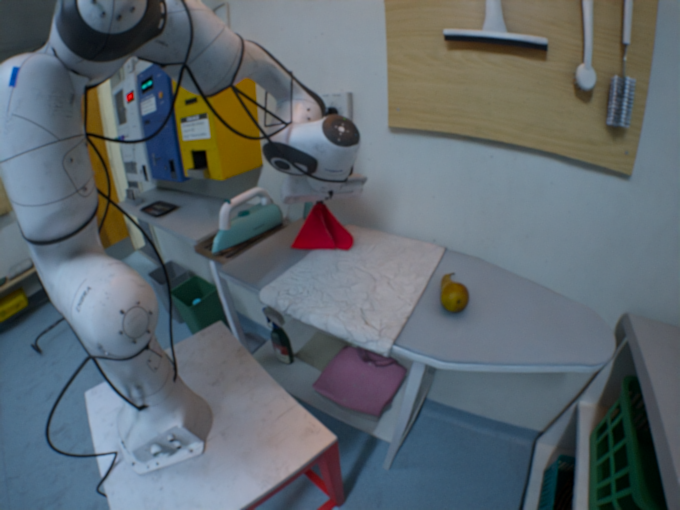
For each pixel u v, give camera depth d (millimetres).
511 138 558
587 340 423
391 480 908
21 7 710
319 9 656
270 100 908
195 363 583
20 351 1282
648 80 296
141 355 294
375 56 661
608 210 493
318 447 421
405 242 815
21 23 840
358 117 779
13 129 134
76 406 1047
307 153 488
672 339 382
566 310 511
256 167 1038
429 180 755
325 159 493
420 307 579
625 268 507
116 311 219
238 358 606
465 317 540
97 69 190
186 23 242
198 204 1255
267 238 878
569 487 594
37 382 1100
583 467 460
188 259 1857
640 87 315
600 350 392
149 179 1284
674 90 277
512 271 725
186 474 346
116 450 352
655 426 255
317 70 767
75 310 207
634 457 290
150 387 326
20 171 152
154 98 962
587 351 399
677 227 377
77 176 209
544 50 395
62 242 234
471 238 759
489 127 577
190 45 256
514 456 890
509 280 633
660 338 398
